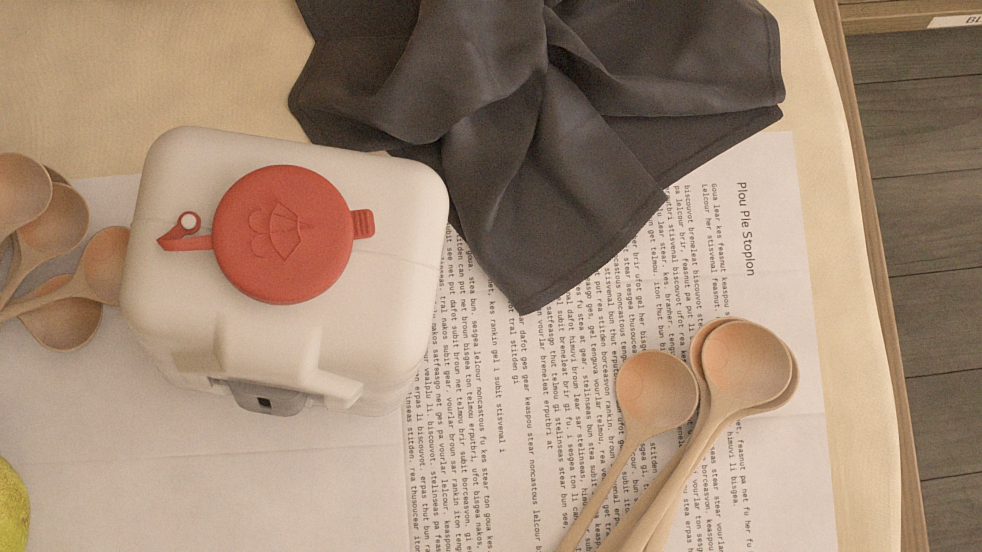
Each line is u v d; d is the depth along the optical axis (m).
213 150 0.574
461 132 0.740
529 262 0.741
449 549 0.714
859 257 0.747
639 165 0.748
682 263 0.746
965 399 1.634
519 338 0.737
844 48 0.774
